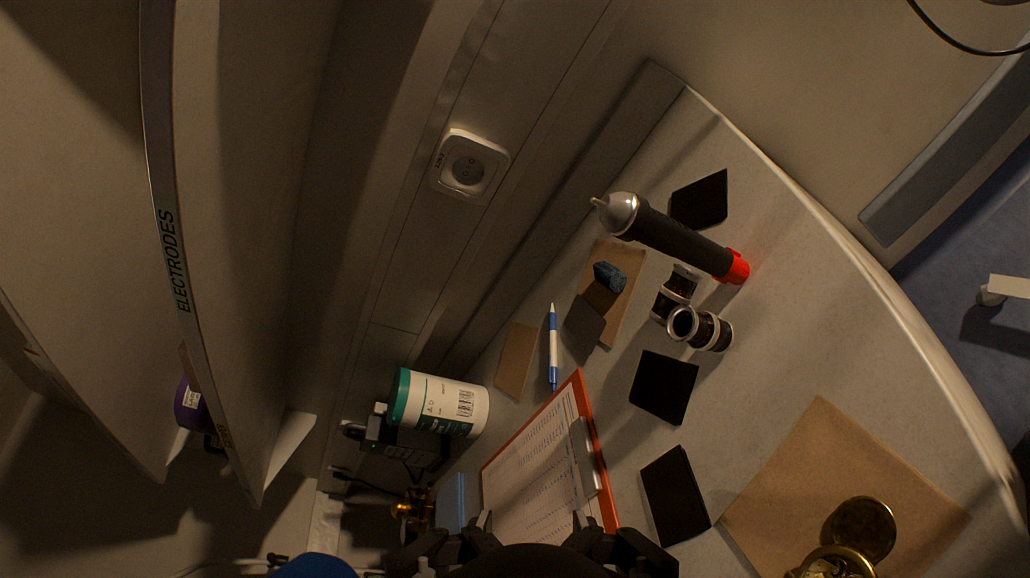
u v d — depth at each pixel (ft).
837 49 1.346
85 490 3.125
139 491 3.572
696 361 1.062
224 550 3.772
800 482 0.675
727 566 0.745
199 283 0.856
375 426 2.630
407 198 1.595
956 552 0.370
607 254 1.641
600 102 1.552
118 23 0.923
